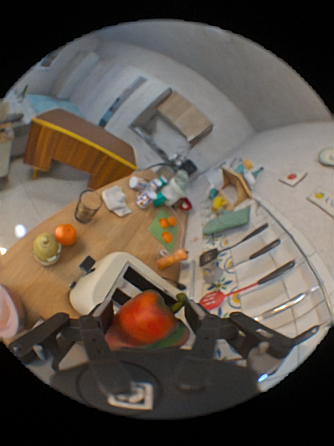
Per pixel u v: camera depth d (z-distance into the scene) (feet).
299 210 0.983
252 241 1.417
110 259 0.722
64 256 0.950
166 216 2.878
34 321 0.379
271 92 1.713
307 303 0.337
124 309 0.306
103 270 0.640
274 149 2.470
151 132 6.905
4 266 0.387
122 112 5.612
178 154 7.613
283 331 0.357
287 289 0.614
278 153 2.167
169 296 0.885
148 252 1.875
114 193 1.965
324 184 0.633
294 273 0.646
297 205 1.049
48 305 0.576
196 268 1.922
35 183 2.975
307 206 0.871
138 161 6.976
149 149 6.482
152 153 6.478
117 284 0.642
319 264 0.423
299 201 1.038
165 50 2.862
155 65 4.306
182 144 7.452
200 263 1.631
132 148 4.970
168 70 4.501
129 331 0.236
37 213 2.748
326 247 0.421
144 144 6.410
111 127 6.230
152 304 0.293
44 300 0.573
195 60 2.915
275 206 1.445
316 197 0.736
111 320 0.280
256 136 4.969
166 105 5.507
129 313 0.279
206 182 5.643
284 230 0.955
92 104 6.809
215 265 1.653
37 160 2.442
